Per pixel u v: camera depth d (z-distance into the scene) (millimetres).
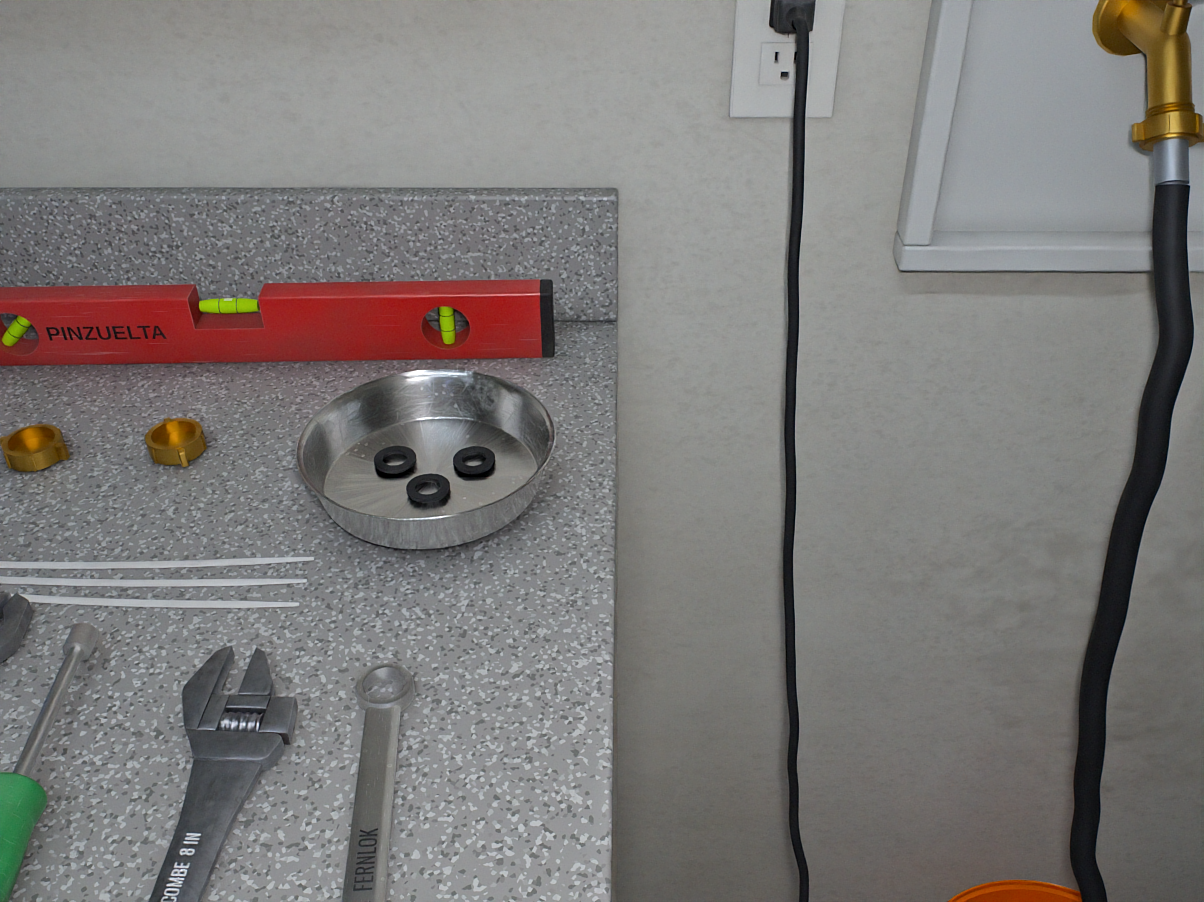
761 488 985
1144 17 713
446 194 813
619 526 1013
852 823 1252
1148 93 700
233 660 593
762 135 802
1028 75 770
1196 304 873
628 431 953
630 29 762
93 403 785
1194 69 766
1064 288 867
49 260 846
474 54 773
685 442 958
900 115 792
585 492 702
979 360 906
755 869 1305
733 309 883
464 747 547
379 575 644
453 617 617
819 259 857
